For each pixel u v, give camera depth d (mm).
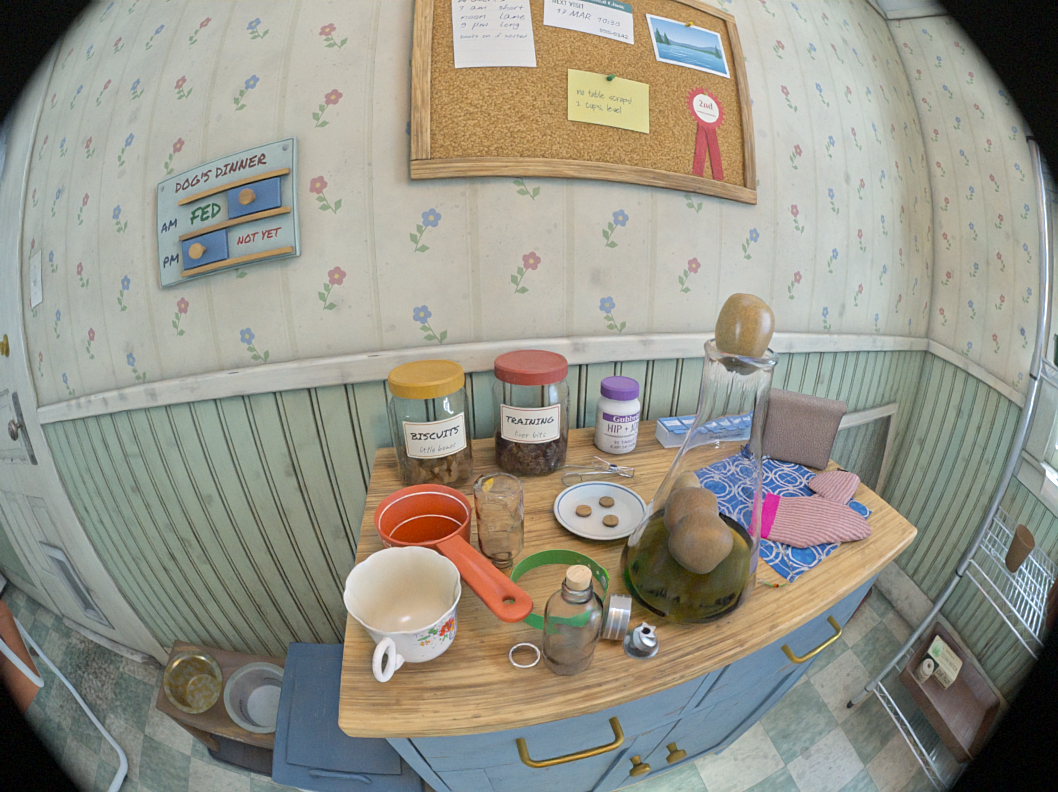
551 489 481
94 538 537
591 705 229
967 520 586
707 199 543
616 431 535
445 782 336
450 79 411
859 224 606
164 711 422
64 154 226
